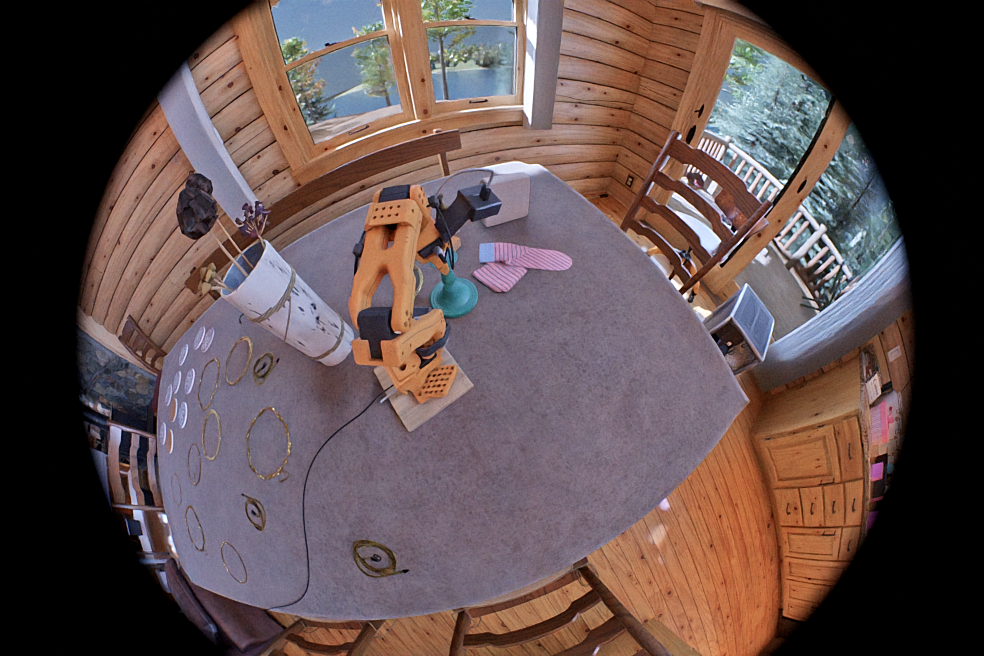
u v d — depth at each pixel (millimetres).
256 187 694
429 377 385
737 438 964
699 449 333
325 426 370
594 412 384
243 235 182
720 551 649
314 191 721
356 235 597
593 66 784
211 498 244
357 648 196
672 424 365
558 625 275
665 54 534
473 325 459
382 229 204
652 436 359
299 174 790
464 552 285
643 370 414
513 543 293
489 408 391
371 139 848
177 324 763
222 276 893
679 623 443
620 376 411
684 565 670
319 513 295
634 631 167
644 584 664
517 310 472
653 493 309
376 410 388
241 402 377
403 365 346
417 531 299
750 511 720
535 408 390
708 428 351
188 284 535
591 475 338
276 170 700
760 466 845
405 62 571
